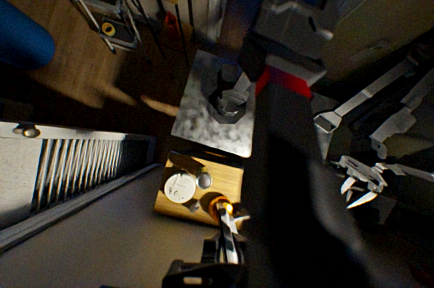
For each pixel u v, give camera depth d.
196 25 1.104
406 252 0.768
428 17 0.685
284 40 0.124
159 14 1.093
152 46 1.244
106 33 0.966
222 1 0.961
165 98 1.261
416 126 0.610
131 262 0.310
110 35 0.983
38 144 0.353
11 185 0.314
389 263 0.603
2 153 0.292
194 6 0.950
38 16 1.148
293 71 0.102
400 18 0.718
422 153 1.382
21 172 0.328
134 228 0.413
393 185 1.520
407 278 0.528
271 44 0.109
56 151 0.402
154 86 1.250
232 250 0.181
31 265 0.256
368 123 0.303
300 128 0.072
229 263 0.113
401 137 0.613
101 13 1.197
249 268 0.054
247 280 0.053
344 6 0.730
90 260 0.292
